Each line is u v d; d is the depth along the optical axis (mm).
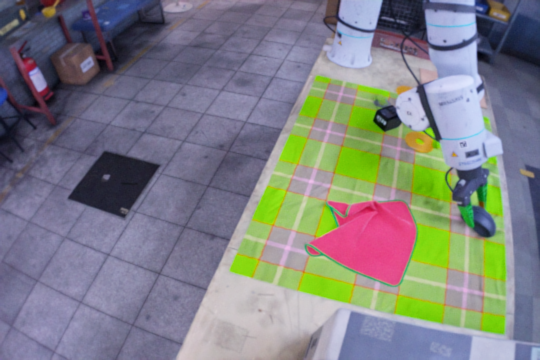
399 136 900
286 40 2948
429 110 635
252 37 2970
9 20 1611
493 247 691
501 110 2470
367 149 864
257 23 3165
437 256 678
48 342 1302
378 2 915
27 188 1845
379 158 846
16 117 2033
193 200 1835
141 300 1476
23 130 2169
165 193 1857
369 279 646
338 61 1108
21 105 2137
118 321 1404
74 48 2346
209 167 1981
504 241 700
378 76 1081
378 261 670
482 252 683
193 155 2036
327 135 891
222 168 1979
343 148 863
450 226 725
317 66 1101
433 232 715
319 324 591
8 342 1268
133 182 1897
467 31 576
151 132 2154
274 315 600
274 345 565
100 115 2260
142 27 3129
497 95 2605
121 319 1411
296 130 898
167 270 1578
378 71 1101
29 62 2005
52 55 2295
